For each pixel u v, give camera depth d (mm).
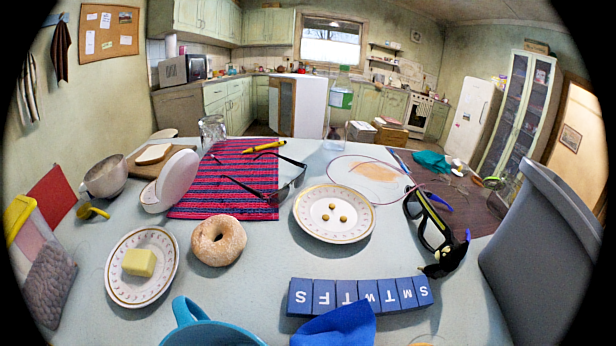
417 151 596
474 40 1557
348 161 476
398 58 2728
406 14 2147
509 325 87
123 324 99
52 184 205
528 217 114
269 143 502
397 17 2221
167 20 791
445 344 115
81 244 153
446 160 566
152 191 311
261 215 292
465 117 1791
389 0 2008
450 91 2563
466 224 288
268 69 2730
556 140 594
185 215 271
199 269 199
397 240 264
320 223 285
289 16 2144
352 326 146
